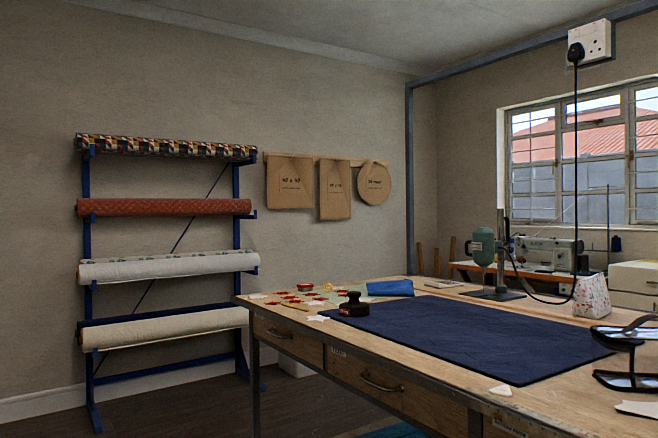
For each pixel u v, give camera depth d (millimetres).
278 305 1628
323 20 3323
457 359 1002
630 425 706
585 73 3380
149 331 2739
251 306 1637
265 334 1689
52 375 2778
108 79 2950
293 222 3711
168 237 3160
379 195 4126
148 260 2798
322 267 3867
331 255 3918
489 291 1791
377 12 3200
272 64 3605
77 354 2853
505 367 948
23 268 2697
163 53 3141
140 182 3059
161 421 2627
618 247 3104
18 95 2683
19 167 2686
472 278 4279
